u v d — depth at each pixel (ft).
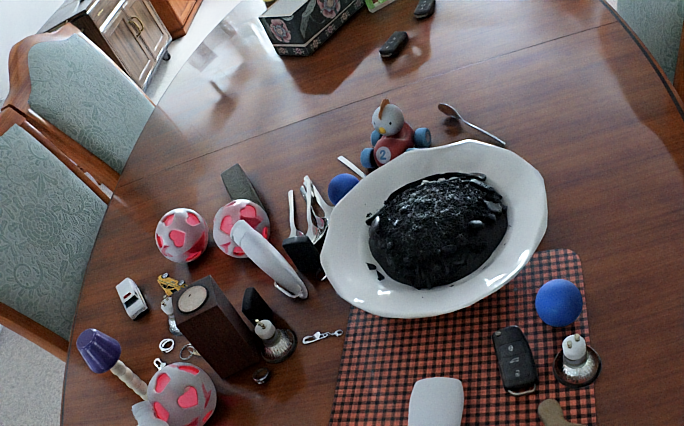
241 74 4.386
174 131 4.152
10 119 3.731
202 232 2.905
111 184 4.482
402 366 2.104
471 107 3.028
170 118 4.338
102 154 4.398
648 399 1.659
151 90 11.638
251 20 5.150
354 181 2.747
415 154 2.715
